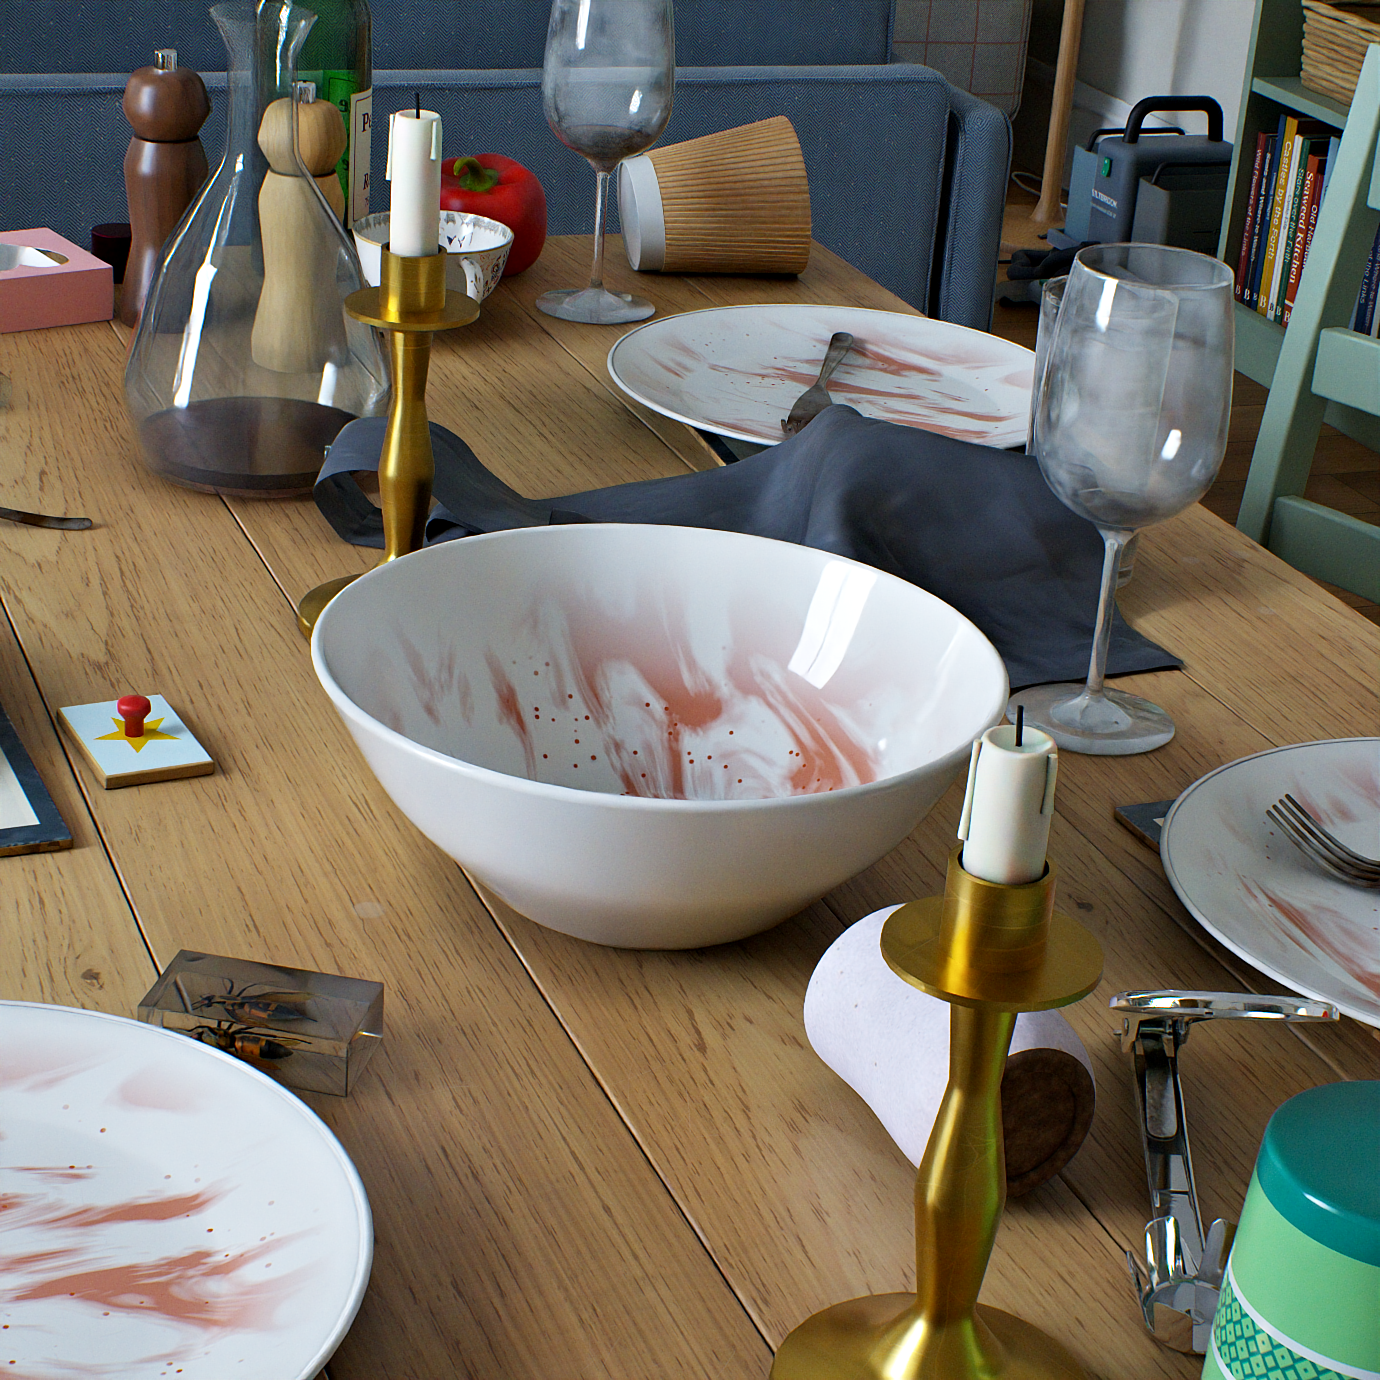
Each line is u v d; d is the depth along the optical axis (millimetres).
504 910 1086
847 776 1131
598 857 979
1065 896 1129
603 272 1889
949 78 5039
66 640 1287
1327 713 1311
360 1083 969
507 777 962
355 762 1194
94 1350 811
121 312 1715
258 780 1172
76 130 2725
